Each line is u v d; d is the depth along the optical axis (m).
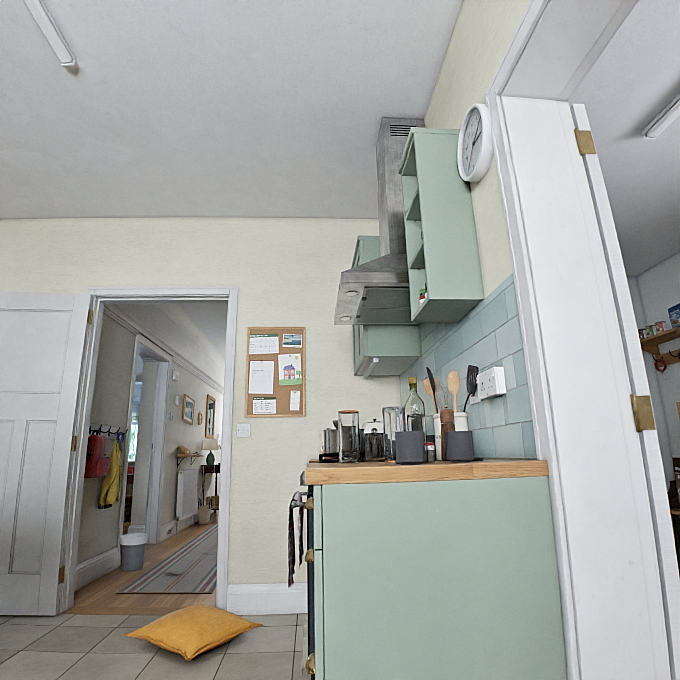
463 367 1.674
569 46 1.126
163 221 3.109
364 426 2.266
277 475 2.692
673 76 1.632
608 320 1.134
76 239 3.028
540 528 0.997
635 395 1.091
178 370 5.353
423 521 0.985
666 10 1.359
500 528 0.991
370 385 2.885
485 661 0.911
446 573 0.958
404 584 0.946
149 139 2.325
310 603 1.446
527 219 1.187
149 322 4.380
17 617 2.283
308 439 2.765
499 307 1.345
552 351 1.087
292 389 2.833
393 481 1.005
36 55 1.759
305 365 2.878
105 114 2.127
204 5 1.602
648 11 1.368
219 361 7.694
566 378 1.070
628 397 1.080
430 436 1.744
